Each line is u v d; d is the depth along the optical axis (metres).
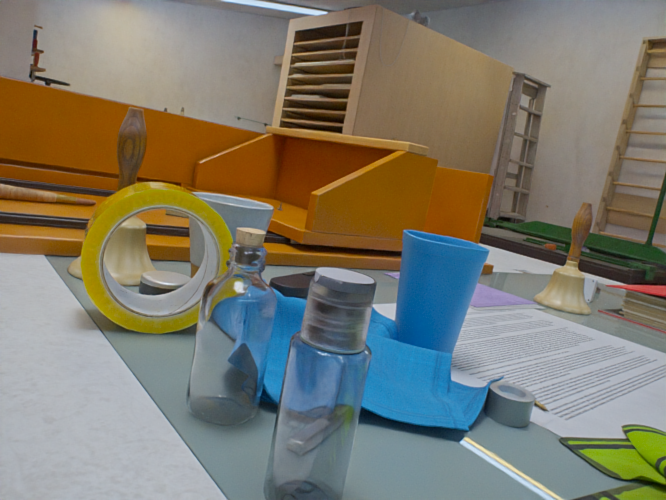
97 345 0.347
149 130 0.998
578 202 4.717
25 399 0.267
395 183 0.819
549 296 0.800
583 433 0.358
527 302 0.782
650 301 0.791
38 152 0.898
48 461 0.223
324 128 5.094
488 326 0.601
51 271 0.489
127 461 0.233
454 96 4.882
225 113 7.034
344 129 4.359
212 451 0.254
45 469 0.218
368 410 0.331
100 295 0.367
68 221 0.598
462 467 0.284
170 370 0.333
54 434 0.242
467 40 5.778
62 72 5.817
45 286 0.444
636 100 4.347
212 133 1.073
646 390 0.478
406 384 0.360
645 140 4.316
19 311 0.379
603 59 4.619
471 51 4.881
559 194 4.859
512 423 0.347
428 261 0.409
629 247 2.974
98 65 6.011
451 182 1.071
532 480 0.285
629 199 4.367
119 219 0.362
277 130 1.110
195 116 6.804
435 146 4.882
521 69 5.240
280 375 0.334
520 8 5.289
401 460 0.279
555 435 0.347
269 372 0.334
